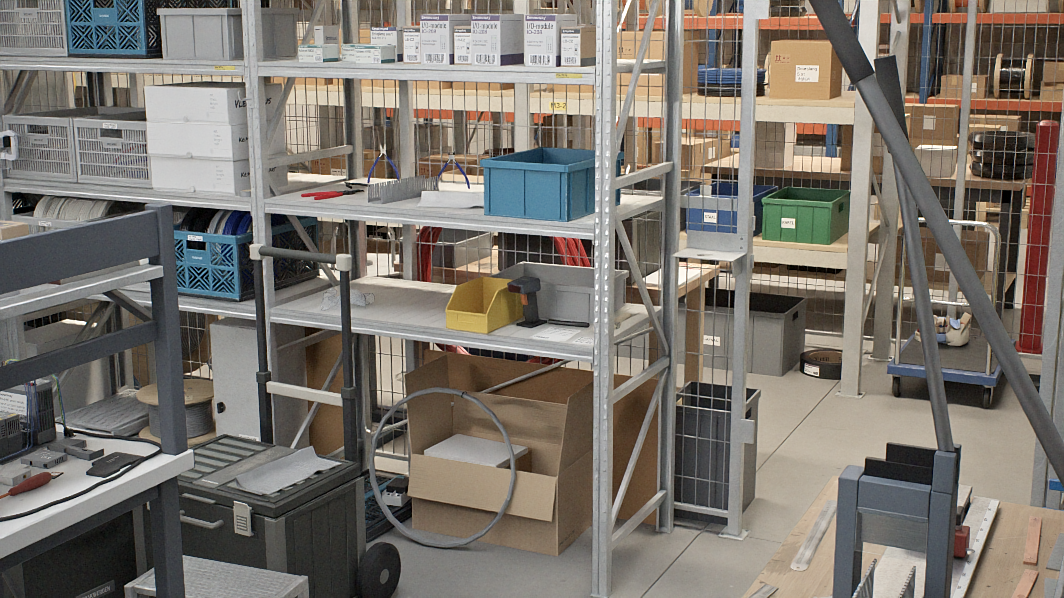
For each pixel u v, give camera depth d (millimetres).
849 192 6269
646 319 4260
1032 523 2292
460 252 5148
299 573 3676
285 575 3273
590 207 3970
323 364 5084
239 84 4520
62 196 4990
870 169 5831
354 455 3991
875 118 1634
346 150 4753
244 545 3639
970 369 5889
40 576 3750
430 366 4611
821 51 5928
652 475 4564
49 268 2325
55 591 3800
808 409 5874
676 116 4207
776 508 4733
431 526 4531
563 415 4567
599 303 3837
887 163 6462
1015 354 1619
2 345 5025
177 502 2714
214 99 4337
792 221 6059
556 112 6451
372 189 4531
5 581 3680
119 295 2670
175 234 4547
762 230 6132
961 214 6469
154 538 2705
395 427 5528
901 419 5728
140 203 5048
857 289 5946
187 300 4557
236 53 4332
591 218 3902
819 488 4924
